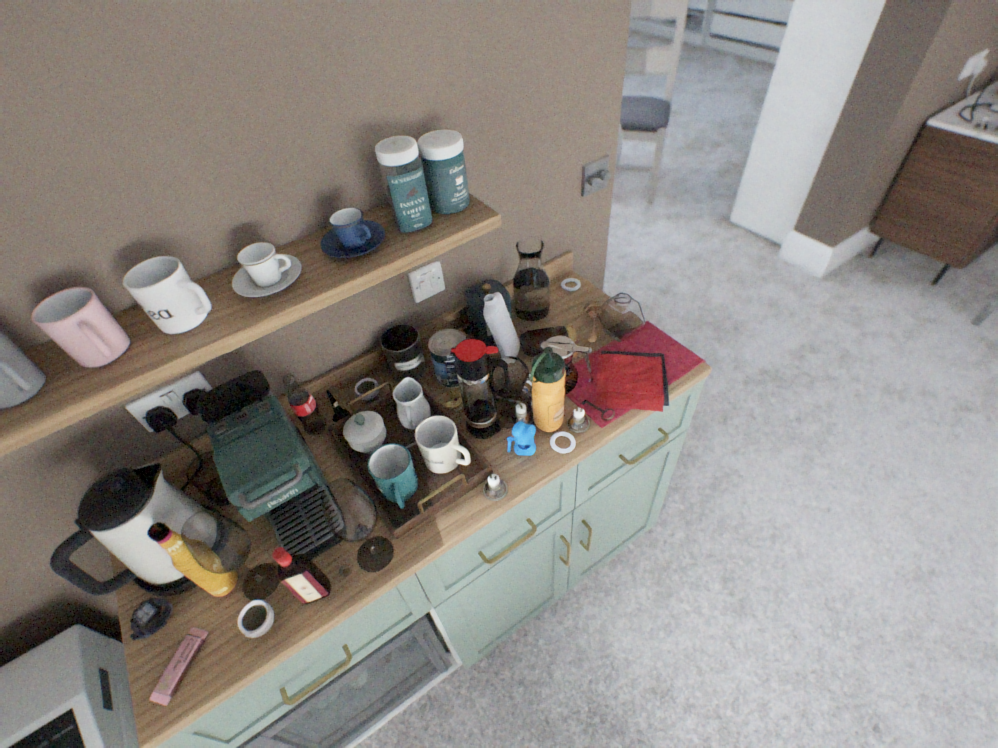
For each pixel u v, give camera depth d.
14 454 0.931
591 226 1.449
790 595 1.686
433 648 1.190
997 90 2.359
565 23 1.034
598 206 1.416
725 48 4.973
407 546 0.974
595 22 1.071
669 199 3.339
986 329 2.355
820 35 2.259
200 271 0.923
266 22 0.763
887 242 2.836
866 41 2.134
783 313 2.550
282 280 0.891
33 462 0.960
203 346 0.802
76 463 1.009
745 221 3.010
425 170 0.939
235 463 0.829
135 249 0.844
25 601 1.134
